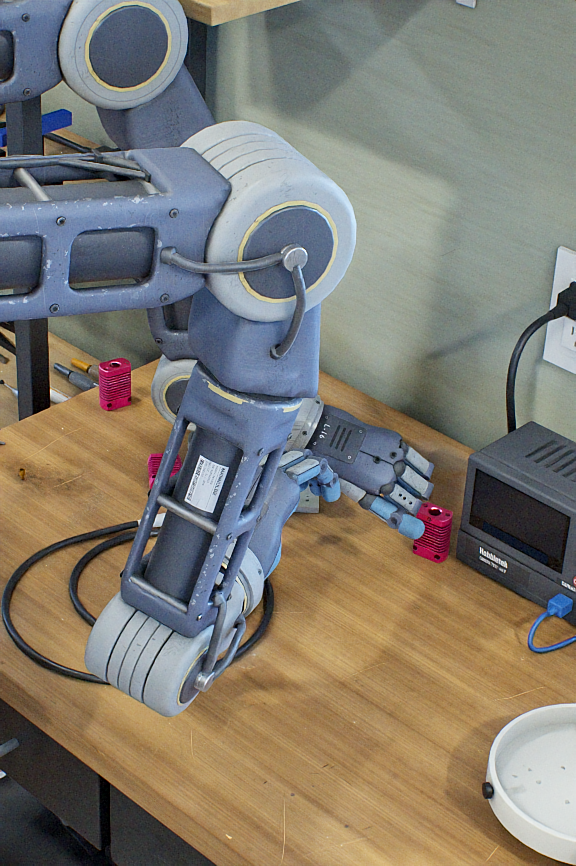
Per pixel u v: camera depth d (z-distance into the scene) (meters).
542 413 1.673
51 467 1.675
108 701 1.397
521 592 1.528
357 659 1.453
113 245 1.011
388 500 1.516
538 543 1.491
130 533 1.578
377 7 1.634
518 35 1.531
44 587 1.517
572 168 1.542
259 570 1.270
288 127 1.776
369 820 1.297
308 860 1.261
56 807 1.467
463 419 1.751
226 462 1.140
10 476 1.659
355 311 1.805
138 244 1.018
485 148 1.604
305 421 1.462
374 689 1.422
